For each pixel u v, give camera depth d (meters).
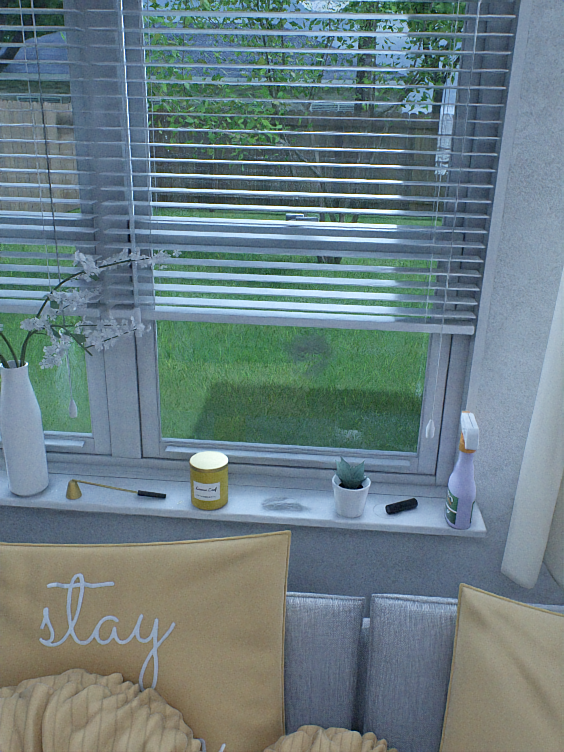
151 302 1.334
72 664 1.086
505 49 1.189
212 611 1.095
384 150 1.209
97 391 1.508
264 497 1.452
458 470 1.335
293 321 1.324
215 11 1.137
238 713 1.116
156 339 1.456
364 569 1.555
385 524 1.369
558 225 1.242
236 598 1.094
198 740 1.067
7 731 0.973
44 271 1.329
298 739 1.084
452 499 1.343
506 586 1.539
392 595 1.190
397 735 1.190
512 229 1.251
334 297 1.299
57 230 1.297
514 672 1.007
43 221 1.292
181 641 1.095
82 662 1.085
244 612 1.097
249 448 1.529
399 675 1.165
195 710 1.104
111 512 1.413
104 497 1.437
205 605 1.089
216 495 1.389
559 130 1.184
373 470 1.523
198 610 1.089
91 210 1.393
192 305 1.329
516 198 1.231
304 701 1.223
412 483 1.519
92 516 1.565
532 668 0.994
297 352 1.440
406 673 1.161
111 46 1.174
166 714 1.057
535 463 1.206
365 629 1.267
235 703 1.116
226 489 1.409
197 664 1.095
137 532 1.571
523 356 1.338
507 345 1.333
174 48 1.182
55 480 1.498
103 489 1.467
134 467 1.562
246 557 1.103
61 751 0.969
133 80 1.187
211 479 1.371
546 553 1.337
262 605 1.100
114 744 0.977
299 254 1.275
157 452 1.552
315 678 1.209
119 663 1.088
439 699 1.165
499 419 1.392
